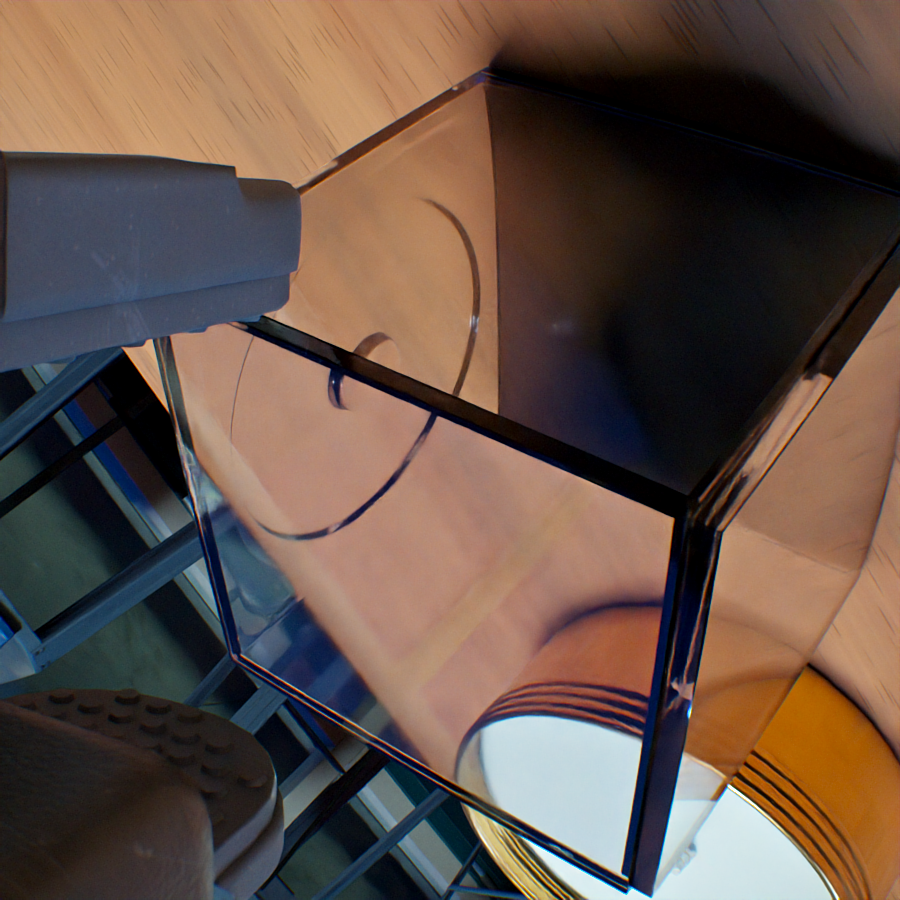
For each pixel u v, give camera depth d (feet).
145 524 8.709
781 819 0.672
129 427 7.230
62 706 0.423
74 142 0.943
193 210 0.287
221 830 0.352
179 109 0.837
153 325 0.282
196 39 0.785
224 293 0.310
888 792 0.725
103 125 0.905
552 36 0.613
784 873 0.750
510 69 0.642
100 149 0.925
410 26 0.668
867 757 0.722
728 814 0.751
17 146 1.003
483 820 0.923
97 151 0.929
